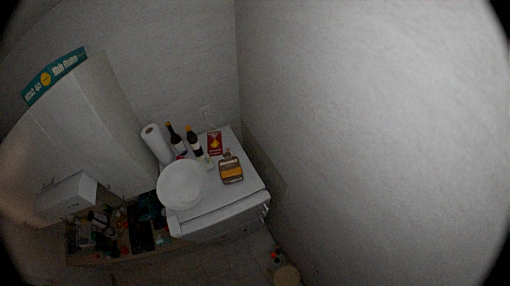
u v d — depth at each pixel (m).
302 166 0.574
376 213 0.282
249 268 1.445
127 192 0.615
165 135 0.898
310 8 0.259
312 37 0.303
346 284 0.446
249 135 1.084
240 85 0.890
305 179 0.583
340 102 0.314
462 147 0.078
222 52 0.720
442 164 0.117
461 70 0.055
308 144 0.493
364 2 0.149
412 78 0.142
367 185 0.301
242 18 0.548
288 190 0.781
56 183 0.292
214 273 1.373
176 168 0.735
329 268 0.582
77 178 0.345
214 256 1.534
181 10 0.467
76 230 0.727
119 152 0.457
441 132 0.115
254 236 1.745
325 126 0.391
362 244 0.340
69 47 0.245
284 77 0.478
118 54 0.440
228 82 0.873
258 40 0.520
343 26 0.217
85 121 0.301
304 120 0.469
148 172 0.649
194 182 0.755
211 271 1.388
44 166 0.218
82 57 0.291
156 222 1.009
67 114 0.239
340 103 0.315
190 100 0.830
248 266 1.464
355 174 0.334
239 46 0.694
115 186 0.544
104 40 0.354
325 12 0.233
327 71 0.313
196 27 0.561
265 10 0.398
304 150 0.527
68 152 0.296
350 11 0.184
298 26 0.322
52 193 0.255
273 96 0.592
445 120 0.104
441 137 0.116
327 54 0.290
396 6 0.104
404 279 0.160
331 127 0.371
